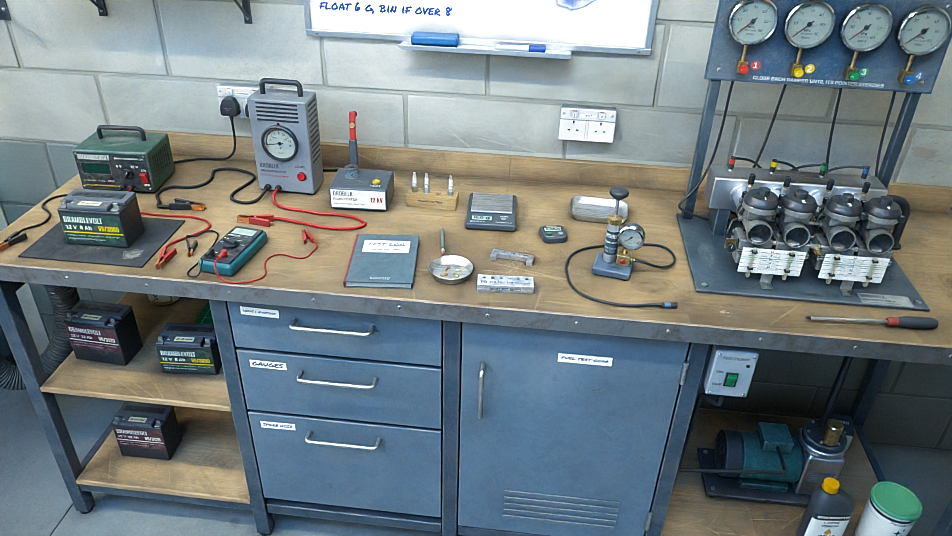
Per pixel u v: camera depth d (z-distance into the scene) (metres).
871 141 1.927
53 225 1.789
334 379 1.745
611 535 1.931
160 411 2.109
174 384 1.904
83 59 2.056
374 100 2.024
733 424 2.329
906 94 1.677
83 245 1.706
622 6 1.806
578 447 1.773
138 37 2.004
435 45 1.854
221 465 2.130
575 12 1.826
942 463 2.409
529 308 1.545
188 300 2.223
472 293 1.587
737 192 1.726
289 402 1.803
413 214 1.884
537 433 1.764
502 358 1.652
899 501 1.864
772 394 2.414
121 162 1.892
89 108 2.137
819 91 1.874
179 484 2.066
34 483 2.241
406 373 1.709
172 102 2.097
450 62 1.944
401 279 1.597
